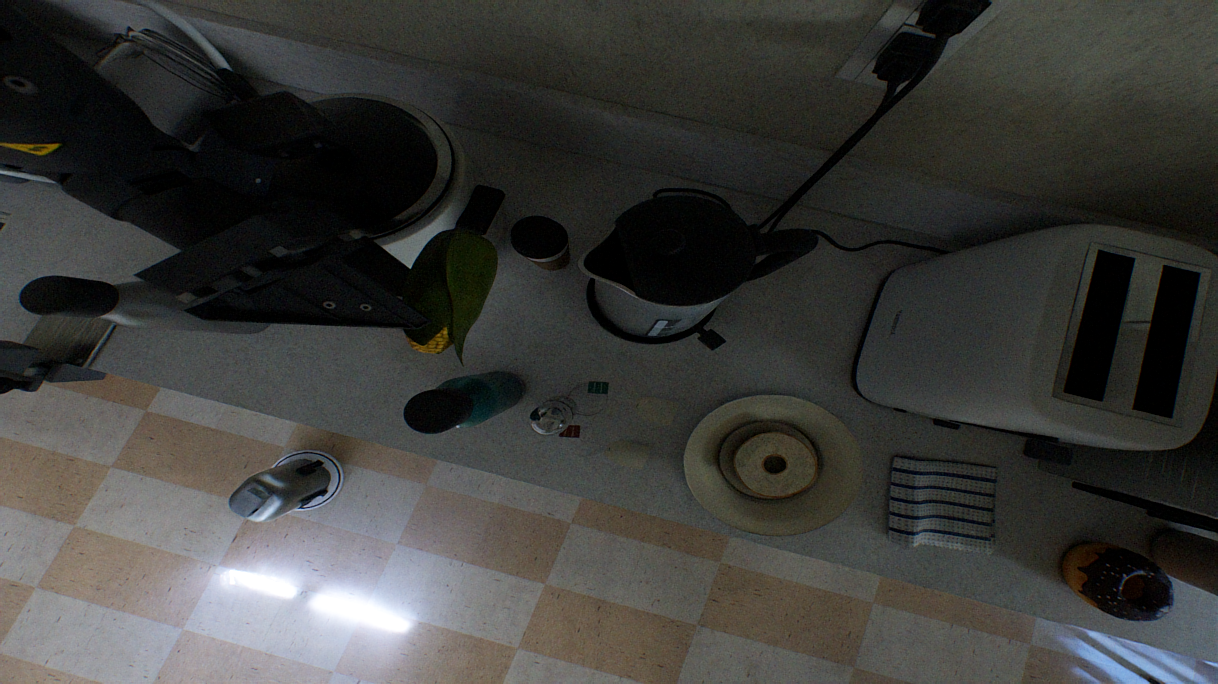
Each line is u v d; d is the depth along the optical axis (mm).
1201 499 301
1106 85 253
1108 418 258
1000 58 253
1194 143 279
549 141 480
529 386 445
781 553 1255
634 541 1258
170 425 1308
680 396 444
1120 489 346
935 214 430
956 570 417
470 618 1219
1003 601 412
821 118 346
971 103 292
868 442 438
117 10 428
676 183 487
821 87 312
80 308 298
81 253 467
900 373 368
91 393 1323
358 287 198
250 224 161
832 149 384
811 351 454
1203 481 303
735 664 1203
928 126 324
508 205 481
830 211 480
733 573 1245
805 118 350
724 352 453
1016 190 377
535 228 365
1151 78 242
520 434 437
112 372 445
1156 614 373
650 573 1243
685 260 239
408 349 451
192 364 447
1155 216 365
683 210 246
